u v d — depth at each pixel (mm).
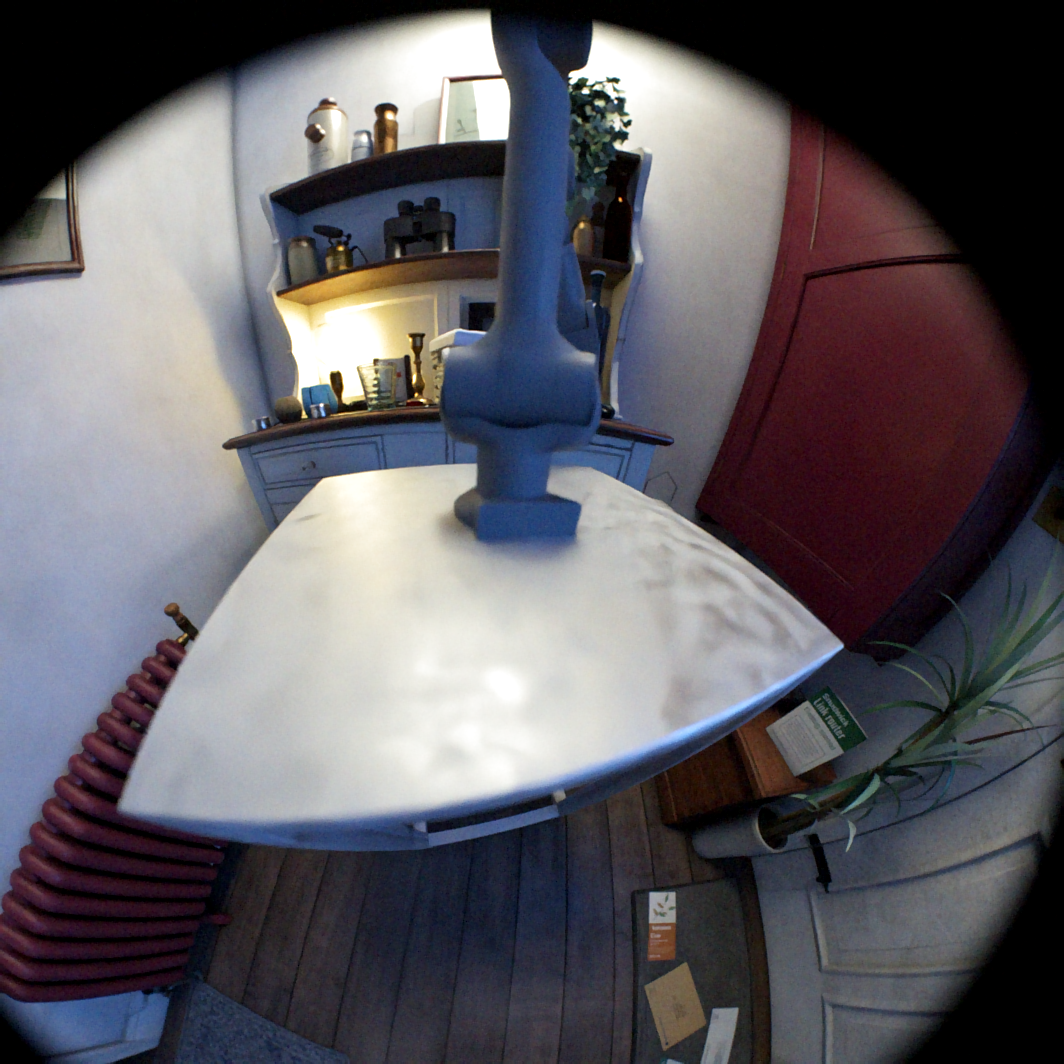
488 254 327
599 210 247
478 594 151
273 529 647
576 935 530
